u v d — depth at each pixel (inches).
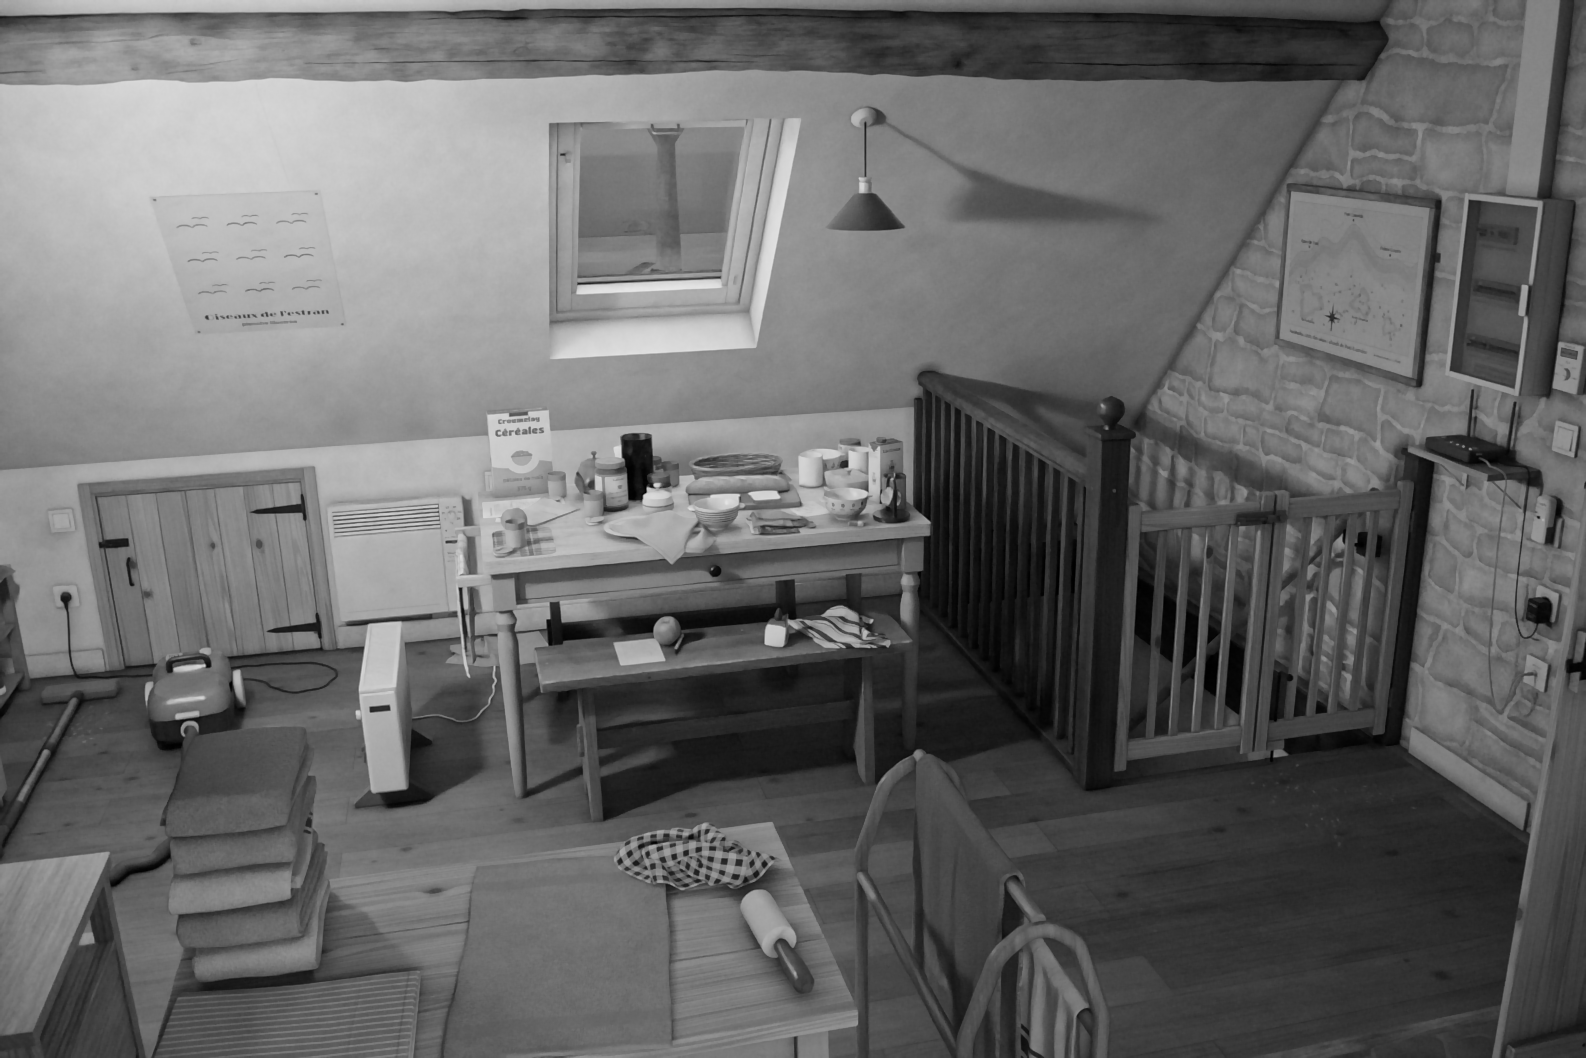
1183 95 171.33
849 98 161.16
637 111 156.51
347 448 200.30
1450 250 158.18
